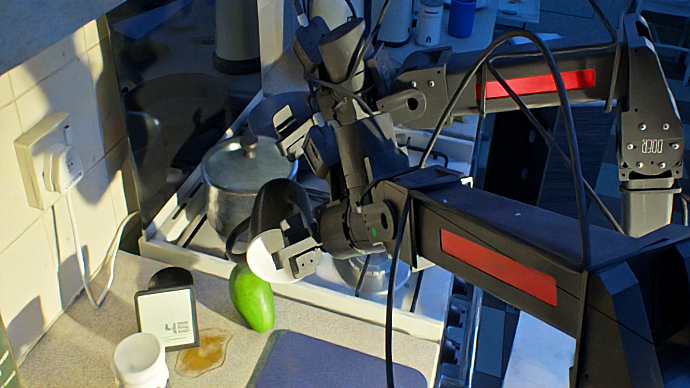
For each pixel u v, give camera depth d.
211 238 1.138
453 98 0.519
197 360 0.866
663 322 0.365
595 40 0.601
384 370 0.863
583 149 1.994
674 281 0.365
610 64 0.583
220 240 1.135
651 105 0.571
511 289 0.406
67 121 0.827
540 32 4.588
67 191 0.811
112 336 0.893
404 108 0.668
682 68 4.197
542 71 0.608
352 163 0.589
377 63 0.677
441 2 1.770
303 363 0.866
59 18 0.387
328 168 0.645
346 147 0.592
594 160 2.020
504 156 2.557
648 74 0.560
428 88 0.655
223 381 0.841
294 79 1.587
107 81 0.942
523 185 2.634
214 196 1.045
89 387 0.823
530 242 0.349
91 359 0.859
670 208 0.626
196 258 1.034
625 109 0.586
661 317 0.367
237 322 0.926
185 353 0.875
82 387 0.822
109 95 0.953
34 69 0.787
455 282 1.130
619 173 0.625
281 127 0.784
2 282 0.792
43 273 0.867
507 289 0.410
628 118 0.584
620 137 0.618
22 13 0.356
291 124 0.784
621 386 0.314
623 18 0.615
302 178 1.307
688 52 4.206
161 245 1.051
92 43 0.892
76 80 0.870
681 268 0.359
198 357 0.870
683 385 0.330
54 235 0.878
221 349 0.883
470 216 0.396
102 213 0.985
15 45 0.355
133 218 1.080
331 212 0.654
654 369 0.315
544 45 0.393
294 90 1.538
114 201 1.013
